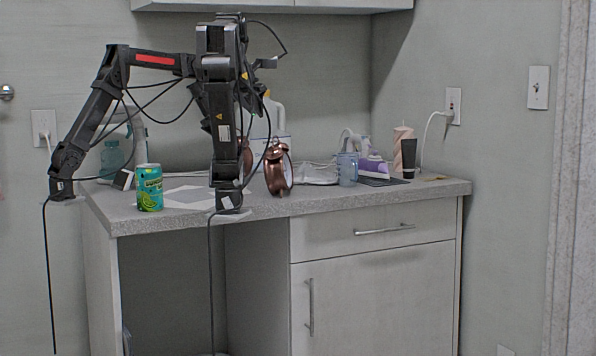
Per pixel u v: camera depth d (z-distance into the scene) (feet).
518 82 5.882
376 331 6.460
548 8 5.497
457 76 6.640
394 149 7.075
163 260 7.432
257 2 6.345
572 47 5.264
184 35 7.123
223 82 4.757
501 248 6.271
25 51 6.497
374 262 6.319
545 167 5.679
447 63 6.766
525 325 6.067
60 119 6.735
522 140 5.899
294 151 7.893
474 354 6.777
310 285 5.906
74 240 6.987
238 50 4.725
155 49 7.019
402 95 7.555
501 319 6.358
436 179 6.636
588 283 5.599
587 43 5.170
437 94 6.962
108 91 5.827
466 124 6.578
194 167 7.408
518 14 5.811
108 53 5.968
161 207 5.418
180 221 5.309
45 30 6.542
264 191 6.150
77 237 6.995
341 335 6.296
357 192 6.048
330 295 6.171
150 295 7.434
